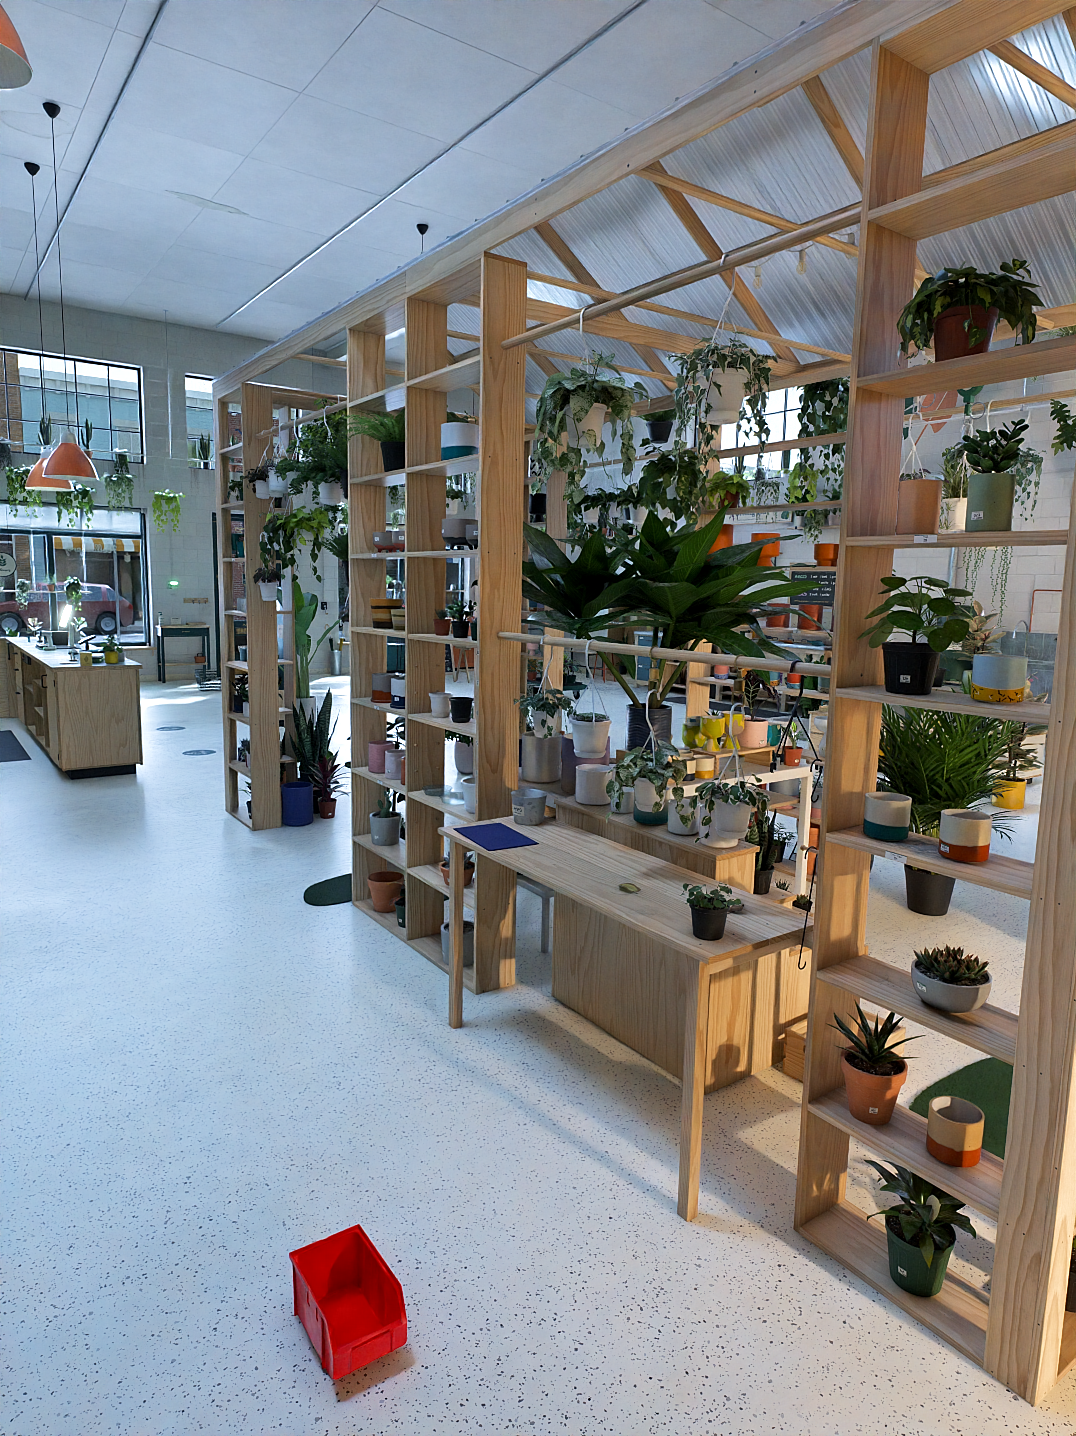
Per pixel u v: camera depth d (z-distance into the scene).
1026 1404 1.805
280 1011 3.375
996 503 1.806
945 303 1.794
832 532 11.859
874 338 1.993
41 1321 1.955
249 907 4.431
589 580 3.678
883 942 4.161
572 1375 1.850
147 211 9.202
